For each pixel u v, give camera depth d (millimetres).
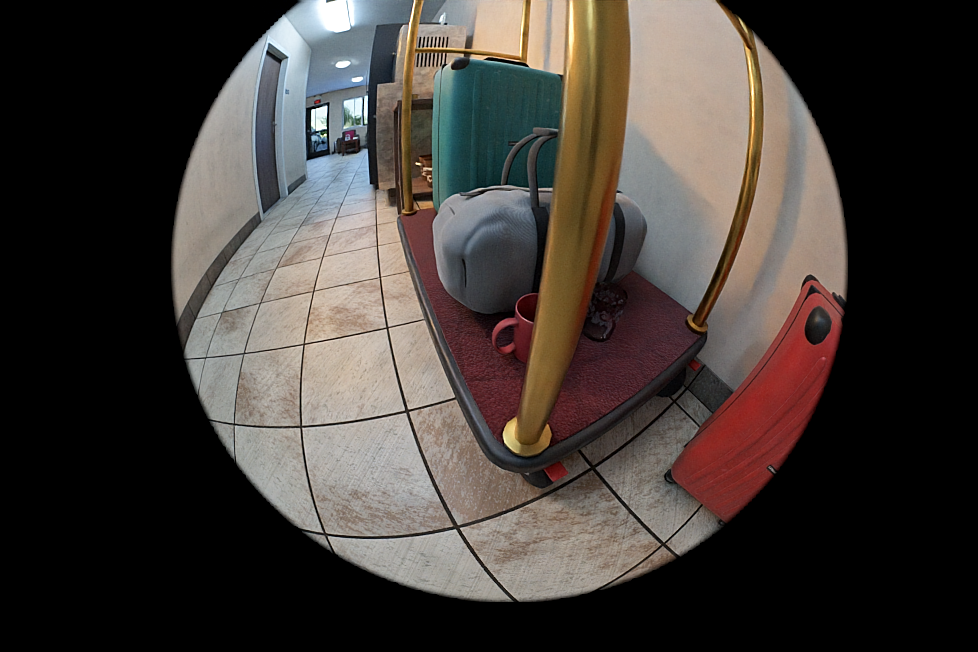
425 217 1002
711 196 496
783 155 265
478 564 218
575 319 172
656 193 655
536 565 218
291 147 2429
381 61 1667
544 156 804
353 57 3376
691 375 603
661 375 409
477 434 324
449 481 408
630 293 632
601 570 177
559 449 299
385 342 751
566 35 98
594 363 437
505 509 357
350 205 1927
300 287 926
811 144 166
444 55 1434
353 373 624
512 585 162
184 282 424
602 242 146
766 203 351
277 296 843
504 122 680
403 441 479
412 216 1009
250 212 1423
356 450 421
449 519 321
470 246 403
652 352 455
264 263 1057
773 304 362
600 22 79
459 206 447
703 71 370
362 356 685
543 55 894
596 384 396
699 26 285
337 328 765
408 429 511
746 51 176
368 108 1887
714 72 342
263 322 691
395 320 843
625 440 502
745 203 345
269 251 1182
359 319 822
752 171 309
